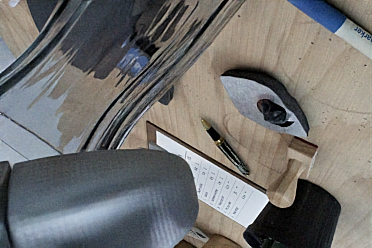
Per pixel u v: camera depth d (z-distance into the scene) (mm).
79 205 78
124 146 886
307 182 570
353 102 402
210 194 820
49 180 81
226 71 451
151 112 671
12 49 778
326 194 563
